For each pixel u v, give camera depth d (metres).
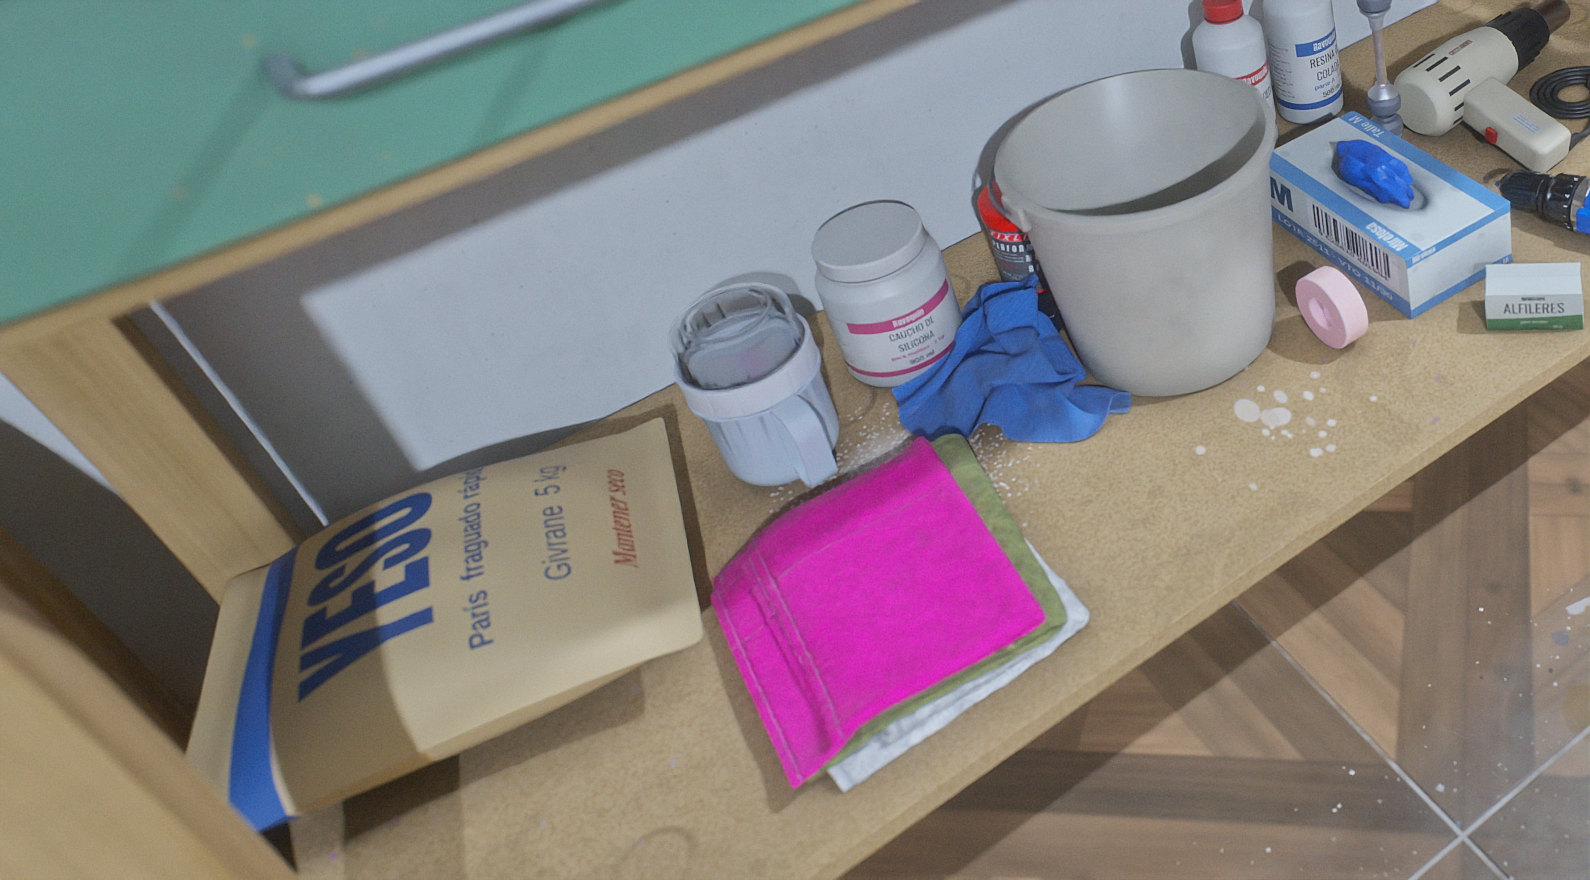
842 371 1.344
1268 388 1.245
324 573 1.076
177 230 0.565
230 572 1.157
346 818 1.037
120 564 1.187
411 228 1.199
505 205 1.233
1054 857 1.106
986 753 0.998
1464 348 1.253
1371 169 1.328
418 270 1.215
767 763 1.016
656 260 1.328
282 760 0.974
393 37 0.578
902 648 1.027
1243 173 1.141
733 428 1.176
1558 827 1.071
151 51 0.539
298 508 1.240
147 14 0.534
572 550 1.065
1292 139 1.557
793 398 1.175
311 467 1.232
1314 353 1.274
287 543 1.171
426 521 1.086
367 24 0.571
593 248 1.290
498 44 0.600
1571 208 1.336
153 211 0.559
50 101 0.531
